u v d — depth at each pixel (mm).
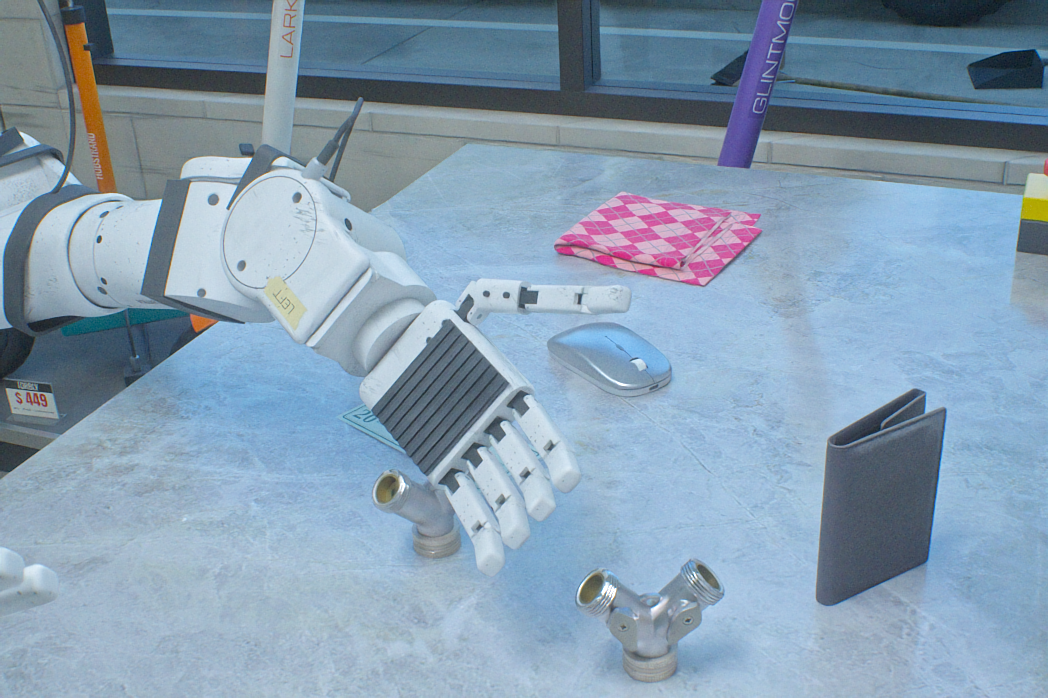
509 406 718
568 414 934
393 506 749
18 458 2218
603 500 833
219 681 694
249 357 1043
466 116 2493
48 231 888
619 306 655
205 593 765
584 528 806
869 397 933
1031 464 843
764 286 1114
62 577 786
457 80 2546
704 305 1086
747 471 854
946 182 2175
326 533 815
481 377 718
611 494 838
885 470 699
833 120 2264
